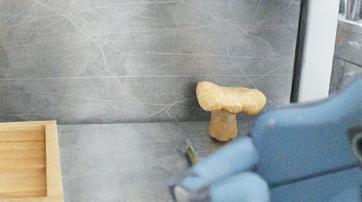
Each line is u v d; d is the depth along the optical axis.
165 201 0.378
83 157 0.454
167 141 0.509
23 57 0.523
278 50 0.594
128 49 0.549
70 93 0.549
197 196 0.140
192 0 0.549
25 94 0.536
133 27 0.543
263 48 0.589
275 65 0.600
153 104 0.577
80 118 0.561
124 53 0.549
